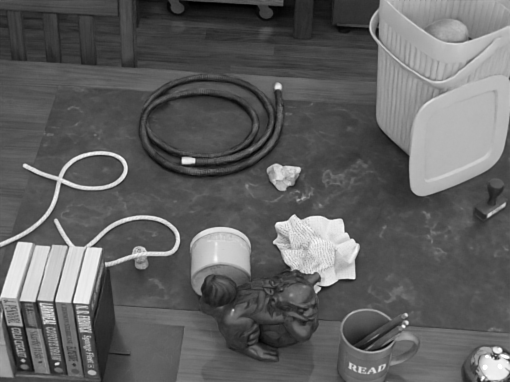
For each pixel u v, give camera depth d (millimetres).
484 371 1574
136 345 1648
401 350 1650
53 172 1916
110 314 1629
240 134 1996
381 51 1866
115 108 2043
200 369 1619
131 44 2191
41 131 1995
